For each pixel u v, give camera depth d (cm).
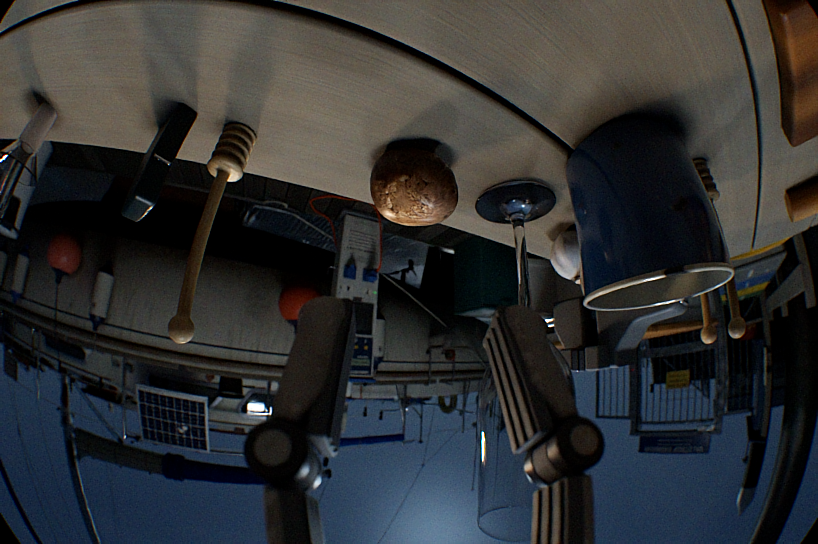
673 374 233.1
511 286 222.6
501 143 13.6
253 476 243.6
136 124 10.2
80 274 121.2
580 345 31.4
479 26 7.7
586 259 12.2
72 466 110.6
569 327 33.4
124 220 173.1
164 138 9.3
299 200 179.7
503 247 229.7
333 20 7.9
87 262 128.4
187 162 131.0
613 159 10.4
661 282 13.4
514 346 6.3
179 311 9.5
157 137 9.9
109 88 7.2
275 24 7.3
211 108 10.7
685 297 11.8
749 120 6.6
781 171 7.9
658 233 8.4
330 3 6.8
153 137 11.6
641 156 9.4
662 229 8.4
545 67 8.9
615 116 10.4
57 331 96.7
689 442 184.4
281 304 185.5
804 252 32.7
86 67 5.2
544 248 26.7
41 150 63.4
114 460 156.3
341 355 5.9
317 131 13.2
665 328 82.7
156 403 128.2
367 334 176.7
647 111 9.5
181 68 8.0
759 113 5.8
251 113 11.5
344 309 6.7
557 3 6.1
